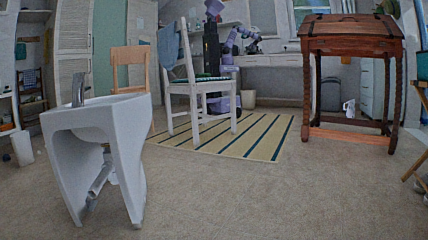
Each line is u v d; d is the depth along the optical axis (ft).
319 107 5.363
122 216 2.043
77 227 1.668
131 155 1.928
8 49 3.248
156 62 10.251
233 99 5.060
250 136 5.057
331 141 4.211
